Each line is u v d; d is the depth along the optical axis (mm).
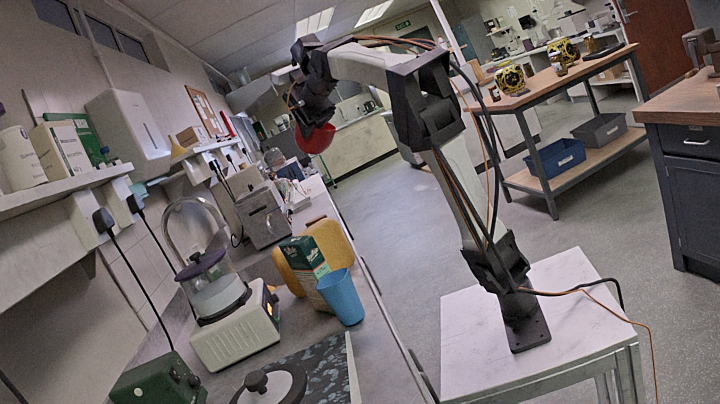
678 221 1506
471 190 643
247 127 5780
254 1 3489
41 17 1294
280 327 932
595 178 2960
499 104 2626
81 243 677
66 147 788
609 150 2790
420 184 5154
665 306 1484
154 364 698
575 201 2794
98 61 1497
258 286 934
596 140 2894
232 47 4697
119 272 1030
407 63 620
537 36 5800
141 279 1134
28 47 974
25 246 516
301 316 939
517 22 6591
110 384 771
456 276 2661
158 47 2688
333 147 7816
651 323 1453
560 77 2569
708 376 1086
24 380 549
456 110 635
